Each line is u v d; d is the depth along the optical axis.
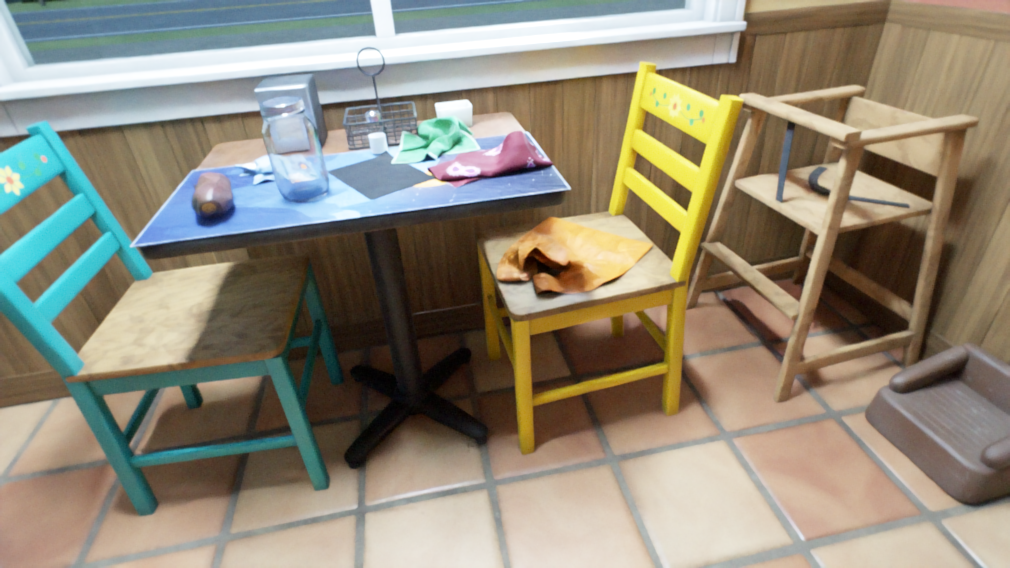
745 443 1.432
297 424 1.251
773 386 1.599
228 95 1.363
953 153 1.331
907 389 1.400
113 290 1.578
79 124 1.332
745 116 1.682
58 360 1.079
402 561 1.210
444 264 1.747
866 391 1.563
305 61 1.344
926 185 1.560
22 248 1.064
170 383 1.155
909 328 1.589
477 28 1.471
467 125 1.373
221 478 1.427
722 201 1.679
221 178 1.025
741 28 1.496
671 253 1.901
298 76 1.285
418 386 1.524
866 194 1.502
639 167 1.703
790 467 1.362
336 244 1.639
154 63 1.347
